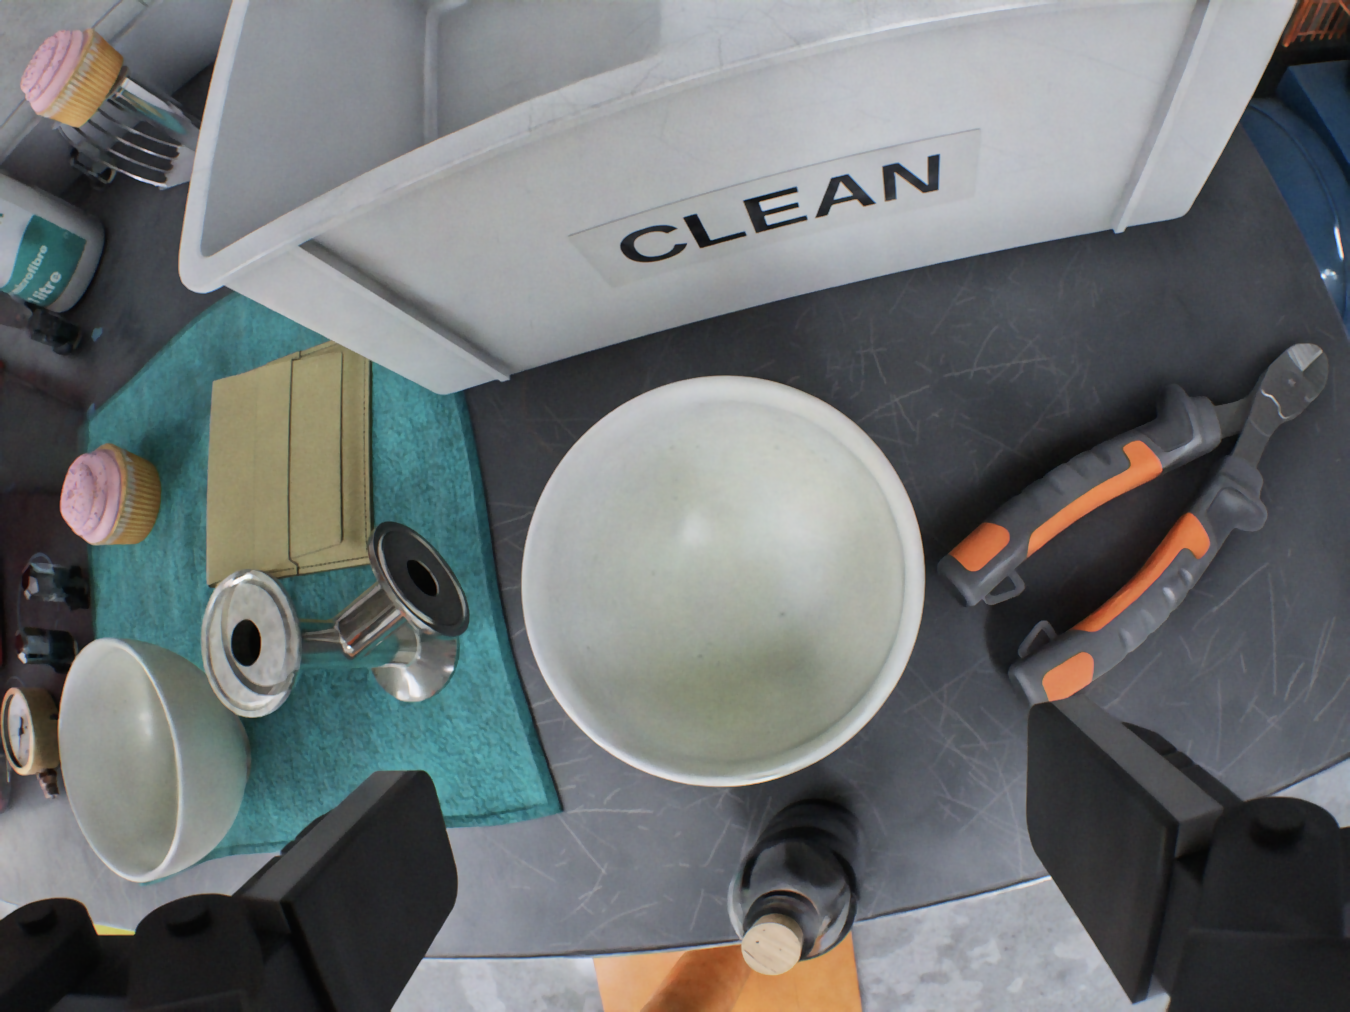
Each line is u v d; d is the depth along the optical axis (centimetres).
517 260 23.7
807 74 16.8
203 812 28.1
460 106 36.7
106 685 32.8
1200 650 23.1
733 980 98.0
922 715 26.1
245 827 34.6
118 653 31.7
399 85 34.6
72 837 40.1
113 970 5.2
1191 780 6.4
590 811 29.3
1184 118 18.4
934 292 28.2
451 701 31.8
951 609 26.4
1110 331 25.8
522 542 32.0
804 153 20.1
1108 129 19.2
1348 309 59.4
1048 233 25.9
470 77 36.9
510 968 121.1
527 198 20.5
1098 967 91.8
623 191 20.9
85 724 32.0
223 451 37.6
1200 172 21.4
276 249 19.1
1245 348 23.9
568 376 32.5
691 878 27.6
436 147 17.7
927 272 28.4
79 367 46.4
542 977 119.1
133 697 34.2
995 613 25.8
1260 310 23.8
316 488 34.9
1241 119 64.4
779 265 26.7
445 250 22.3
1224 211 24.7
